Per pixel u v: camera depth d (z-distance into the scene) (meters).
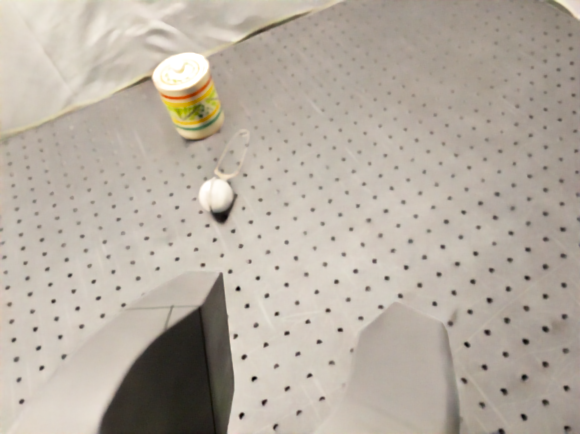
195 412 0.134
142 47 0.708
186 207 0.568
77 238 0.561
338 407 0.088
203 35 0.733
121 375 0.096
